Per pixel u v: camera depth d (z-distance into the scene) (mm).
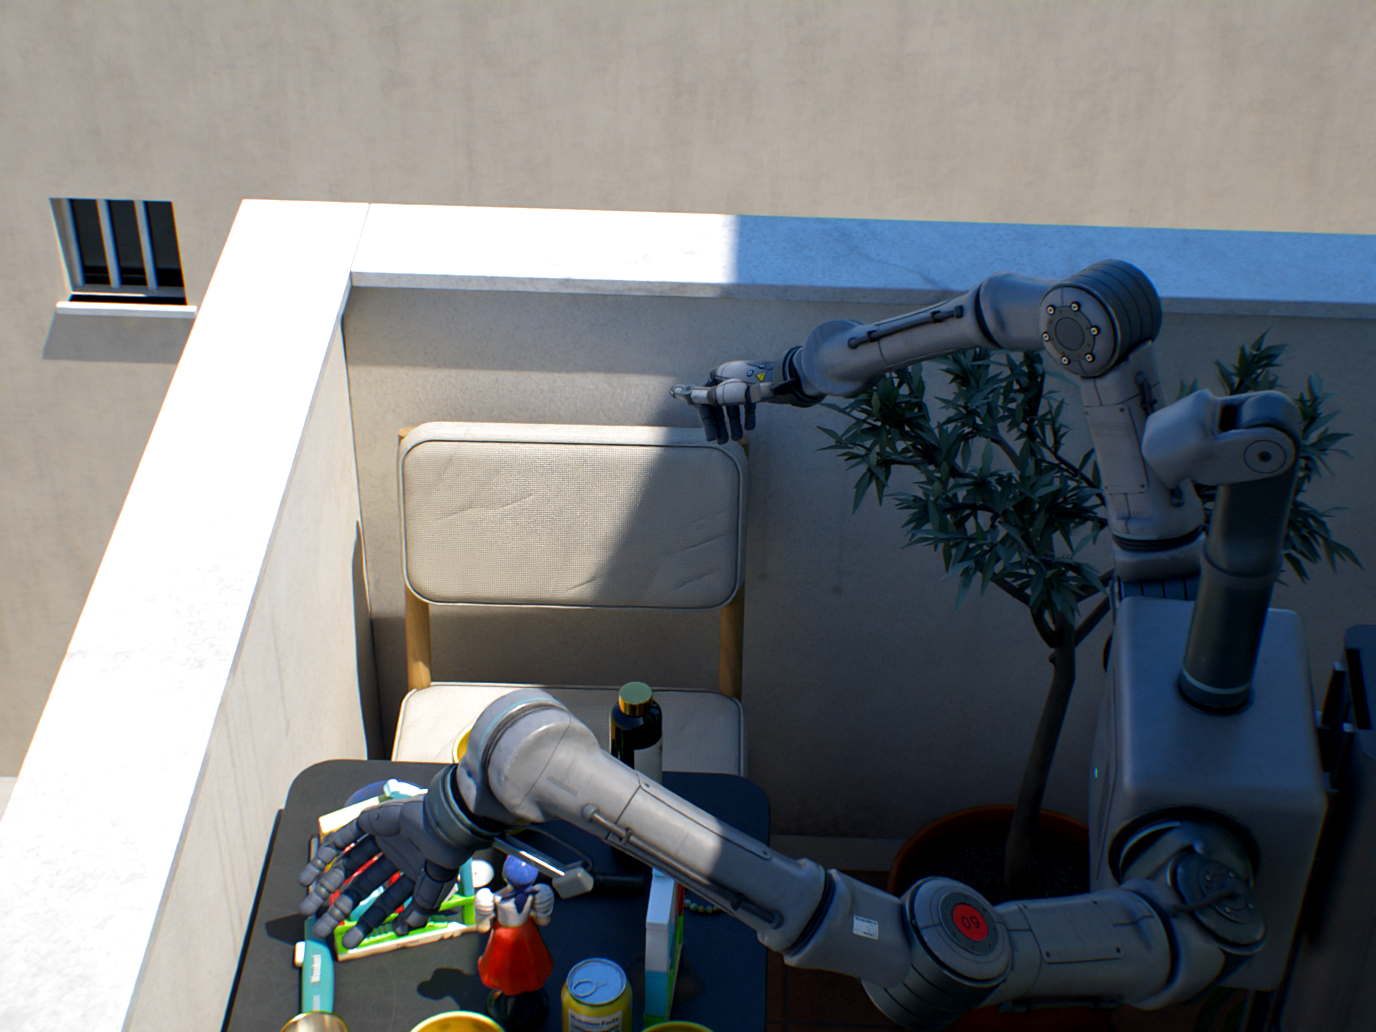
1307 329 2734
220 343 2588
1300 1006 2088
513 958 2145
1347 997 2058
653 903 2080
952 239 2788
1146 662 1996
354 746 2990
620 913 2319
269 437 2445
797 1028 3114
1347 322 2726
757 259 2746
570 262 2736
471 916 2282
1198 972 1780
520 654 3111
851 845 3313
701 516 2800
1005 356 2777
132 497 2359
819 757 3207
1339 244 2789
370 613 3081
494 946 2148
